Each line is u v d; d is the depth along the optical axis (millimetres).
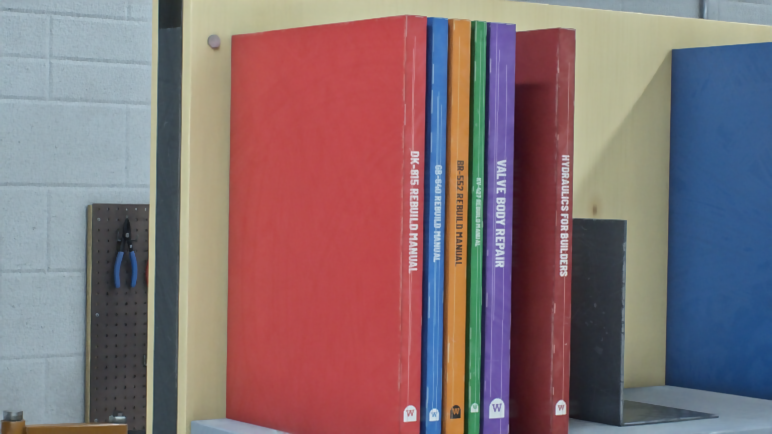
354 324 1128
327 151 1154
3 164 4032
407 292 1087
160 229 1277
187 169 1245
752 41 1578
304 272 1177
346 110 1136
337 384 1144
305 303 1176
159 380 1277
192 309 1249
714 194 1476
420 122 1090
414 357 1092
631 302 1499
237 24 1264
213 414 1261
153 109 1288
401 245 1085
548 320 1161
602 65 1472
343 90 1139
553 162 1157
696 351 1493
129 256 4176
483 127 1119
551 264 1159
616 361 1254
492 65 1122
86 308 4161
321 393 1160
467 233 1120
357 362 1125
